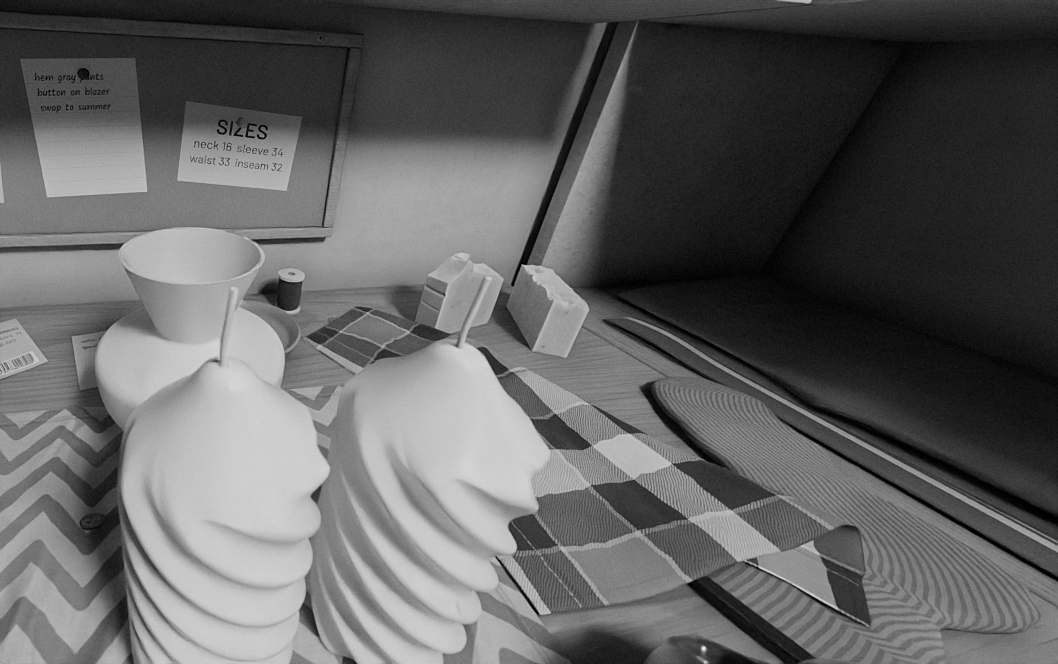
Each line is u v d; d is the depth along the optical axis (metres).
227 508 0.114
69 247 0.425
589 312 0.476
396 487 0.138
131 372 0.235
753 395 0.351
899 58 0.486
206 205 0.423
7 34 0.334
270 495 0.117
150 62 0.360
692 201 0.510
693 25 0.414
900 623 0.197
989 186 0.437
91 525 0.230
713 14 0.350
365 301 0.478
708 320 0.454
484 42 0.415
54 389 0.330
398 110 0.428
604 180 0.473
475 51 0.417
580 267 0.522
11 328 0.401
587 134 0.451
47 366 0.354
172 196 0.413
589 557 0.226
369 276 0.508
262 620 0.130
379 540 0.147
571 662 0.187
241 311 0.300
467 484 0.127
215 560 0.113
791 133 0.494
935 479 0.281
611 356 0.400
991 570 0.221
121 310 0.440
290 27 0.377
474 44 0.414
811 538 0.221
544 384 0.337
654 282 0.558
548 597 0.208
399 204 0.474
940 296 0.466
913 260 0.482
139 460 0.127
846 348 0.413
